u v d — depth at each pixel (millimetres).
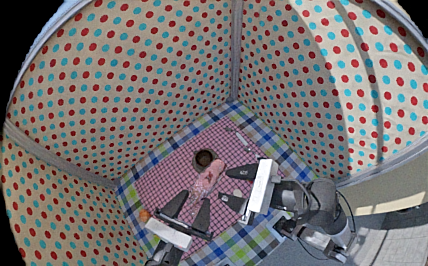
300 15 248
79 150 387
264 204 202
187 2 259
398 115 191
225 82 789
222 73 710
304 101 525
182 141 836
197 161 748
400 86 137
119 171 701
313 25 249
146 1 173
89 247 270
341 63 278
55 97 163
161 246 220
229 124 881
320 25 231
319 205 176
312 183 223
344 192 832
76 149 369
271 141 839
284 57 445
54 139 237
